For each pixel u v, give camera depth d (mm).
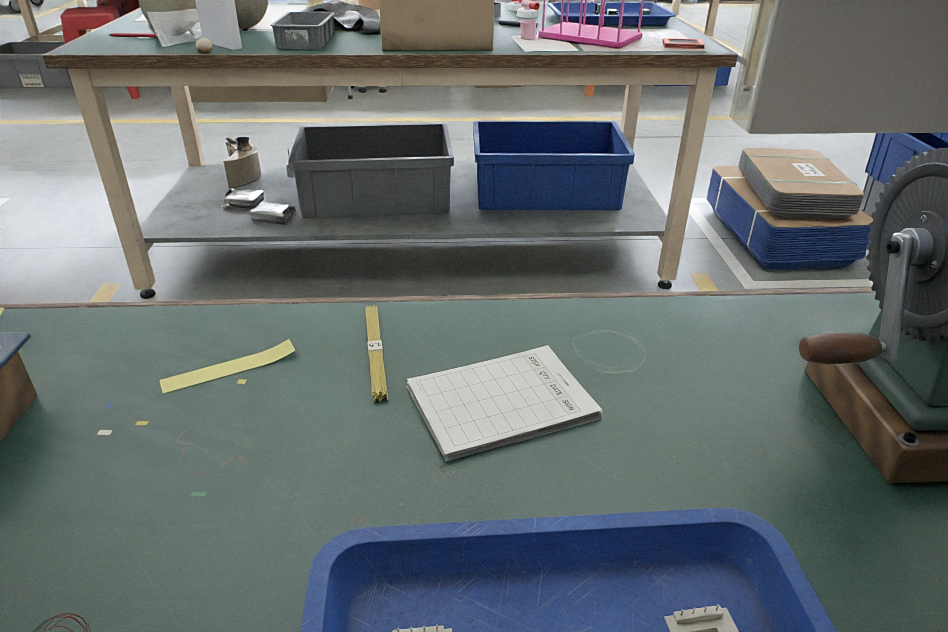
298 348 697
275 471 555
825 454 578
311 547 494
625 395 640
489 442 578
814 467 566
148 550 490
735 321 747
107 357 681
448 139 2323
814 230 2281
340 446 580
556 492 540
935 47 192
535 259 2432
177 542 496
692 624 413
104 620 445
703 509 489
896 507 531
